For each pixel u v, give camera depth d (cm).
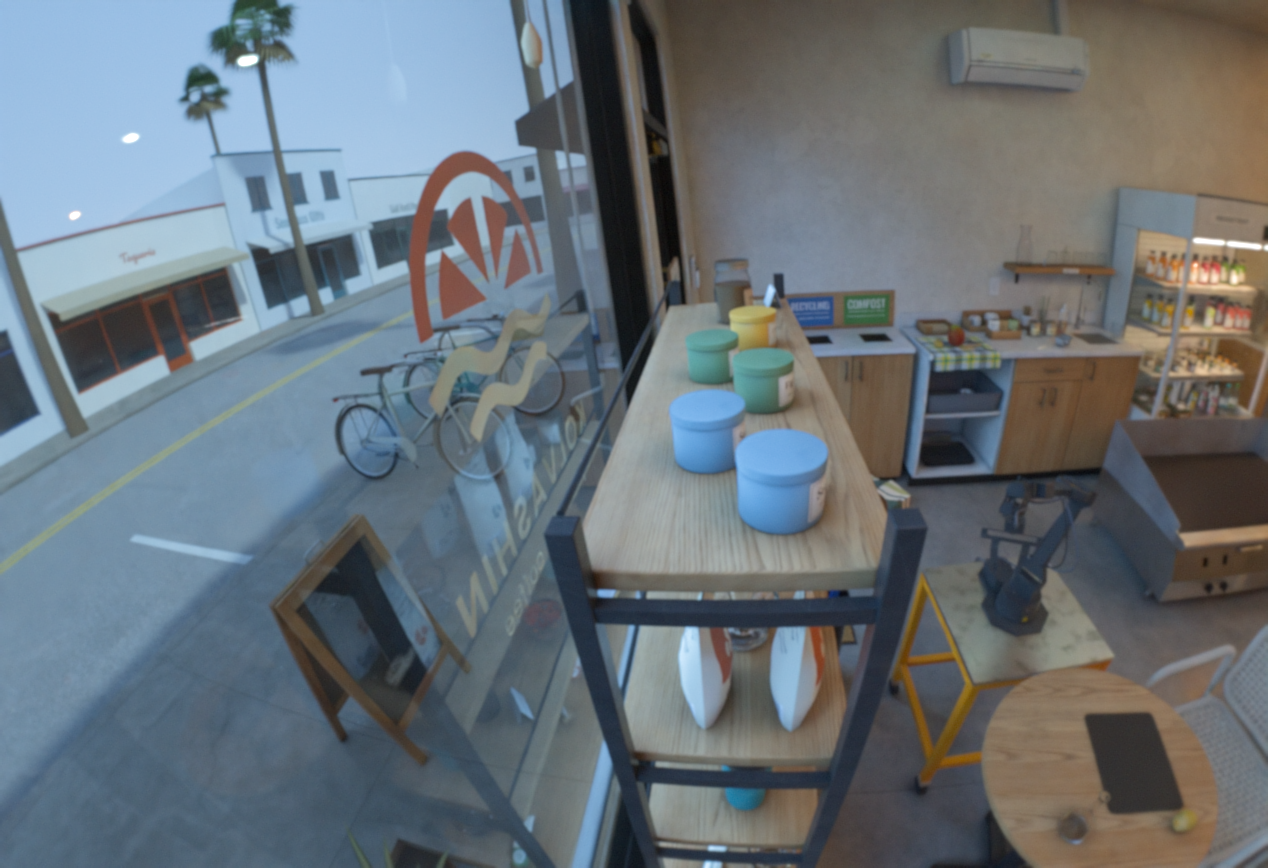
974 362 248.0
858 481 48.5
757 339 85.6
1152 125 203.4
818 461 41.4
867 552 39.3
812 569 38.8
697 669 52.3
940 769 143.0
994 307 281.8
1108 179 227.6
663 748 55.6
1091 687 90.6
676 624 41.0
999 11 203.3
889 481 284.9
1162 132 202.9
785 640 51.8
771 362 63.6
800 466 41.1
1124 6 176.5
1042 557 117.3
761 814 69.7
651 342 134.9
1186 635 149.8
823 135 261.0
